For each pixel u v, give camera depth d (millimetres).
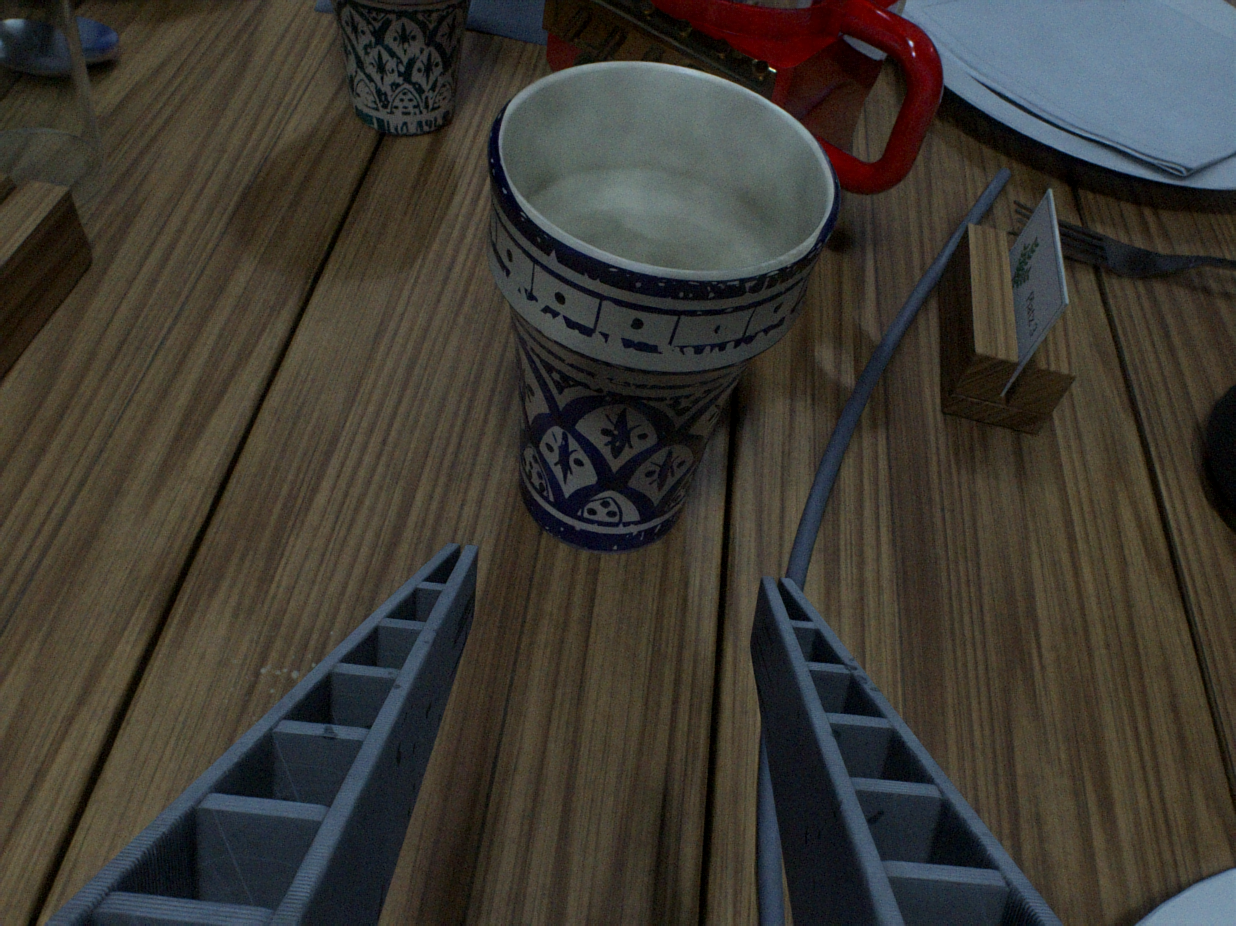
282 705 89
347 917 77
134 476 335
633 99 286
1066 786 315
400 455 356
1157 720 334
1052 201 399
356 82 446
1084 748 324
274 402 362
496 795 288
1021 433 407
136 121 447
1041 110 534
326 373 374
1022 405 395
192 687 294
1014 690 334
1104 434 413
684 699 315
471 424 369
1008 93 538
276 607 314
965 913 76
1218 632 360
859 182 407
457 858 276
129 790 274
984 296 400
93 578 311
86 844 264
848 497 373
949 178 509
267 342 379
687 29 363
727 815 294
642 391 267
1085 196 518
